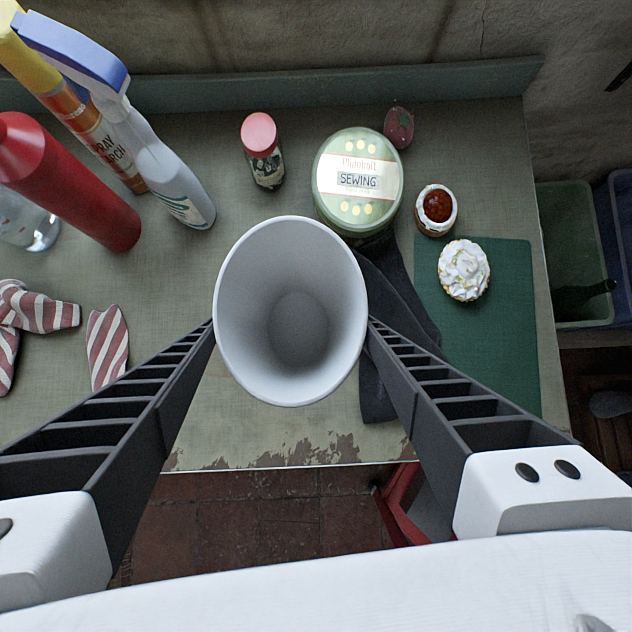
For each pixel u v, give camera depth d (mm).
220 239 540
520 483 59
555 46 528
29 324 497
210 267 532
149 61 513
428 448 85
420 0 450
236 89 537
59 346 512
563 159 799
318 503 1313
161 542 1291
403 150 566
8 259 535
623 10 492
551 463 64
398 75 527
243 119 576
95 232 469
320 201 479
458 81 544
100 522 58
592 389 1315
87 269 532
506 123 574
